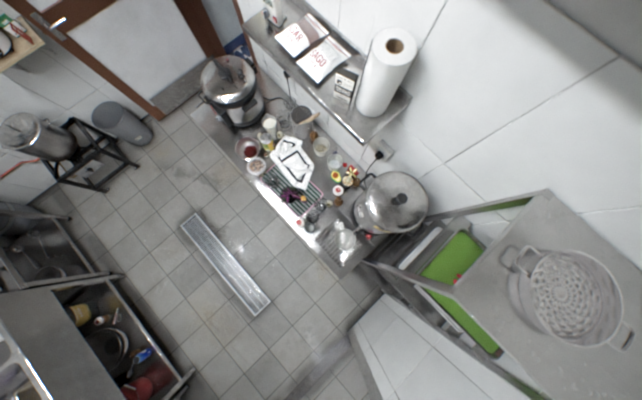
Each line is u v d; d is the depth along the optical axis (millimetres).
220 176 2151
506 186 629
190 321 1915
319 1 677
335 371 1855
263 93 1401
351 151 1277
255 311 1933
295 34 678
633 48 312
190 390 1820
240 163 1316
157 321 1912
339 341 1897
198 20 1847
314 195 1281
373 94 579
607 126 383
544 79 403
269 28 729
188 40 1878
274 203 1274
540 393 636
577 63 358
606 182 441
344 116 674
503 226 752
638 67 319
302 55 712
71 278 1649
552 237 514
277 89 1407
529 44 385
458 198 831
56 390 1088
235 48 2404
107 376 1303
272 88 1408
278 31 727
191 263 2002
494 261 503
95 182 2129
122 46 1598
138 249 2020
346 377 1848
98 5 1360
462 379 834
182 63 1985
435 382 908
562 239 513
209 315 1925
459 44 468
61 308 1371
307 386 1833
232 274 2045
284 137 1316
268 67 1343
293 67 703
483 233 865
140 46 1673
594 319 482
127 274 1980
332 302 1953
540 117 449
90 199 2099
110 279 1833
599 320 480
